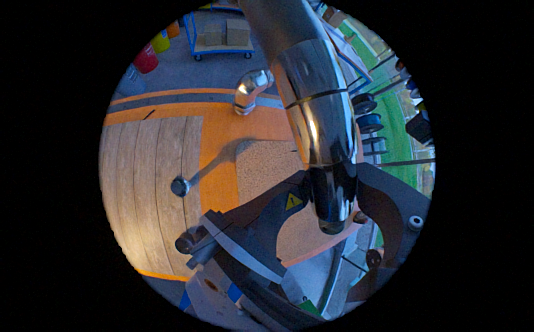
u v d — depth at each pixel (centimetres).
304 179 7.3
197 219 19.9
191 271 17.0
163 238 16.3
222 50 92.8
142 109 16.7
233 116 24.6
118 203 12.6
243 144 24.5
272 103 28.2
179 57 89.8
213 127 23.0
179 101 20.3
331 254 138.3
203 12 101.5
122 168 14.1
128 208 13.7
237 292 69.0
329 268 136.1
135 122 15.9
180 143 20.2
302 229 27.4
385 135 286.5
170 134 19.4
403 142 470.6
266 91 125.3
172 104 19.8
